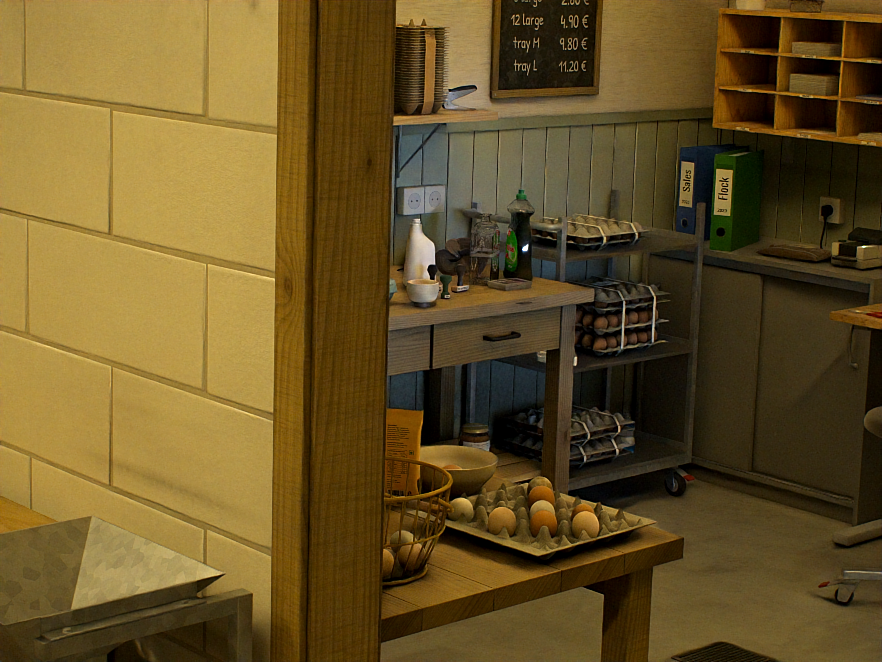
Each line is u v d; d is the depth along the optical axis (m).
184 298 2.832
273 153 2.635
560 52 6.349
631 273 6.774
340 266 2.612
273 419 2.672
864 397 6.107
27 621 2.477
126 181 2.912
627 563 3.238
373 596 2.753
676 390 6.706
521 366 6.089
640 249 6.157
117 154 2.922
